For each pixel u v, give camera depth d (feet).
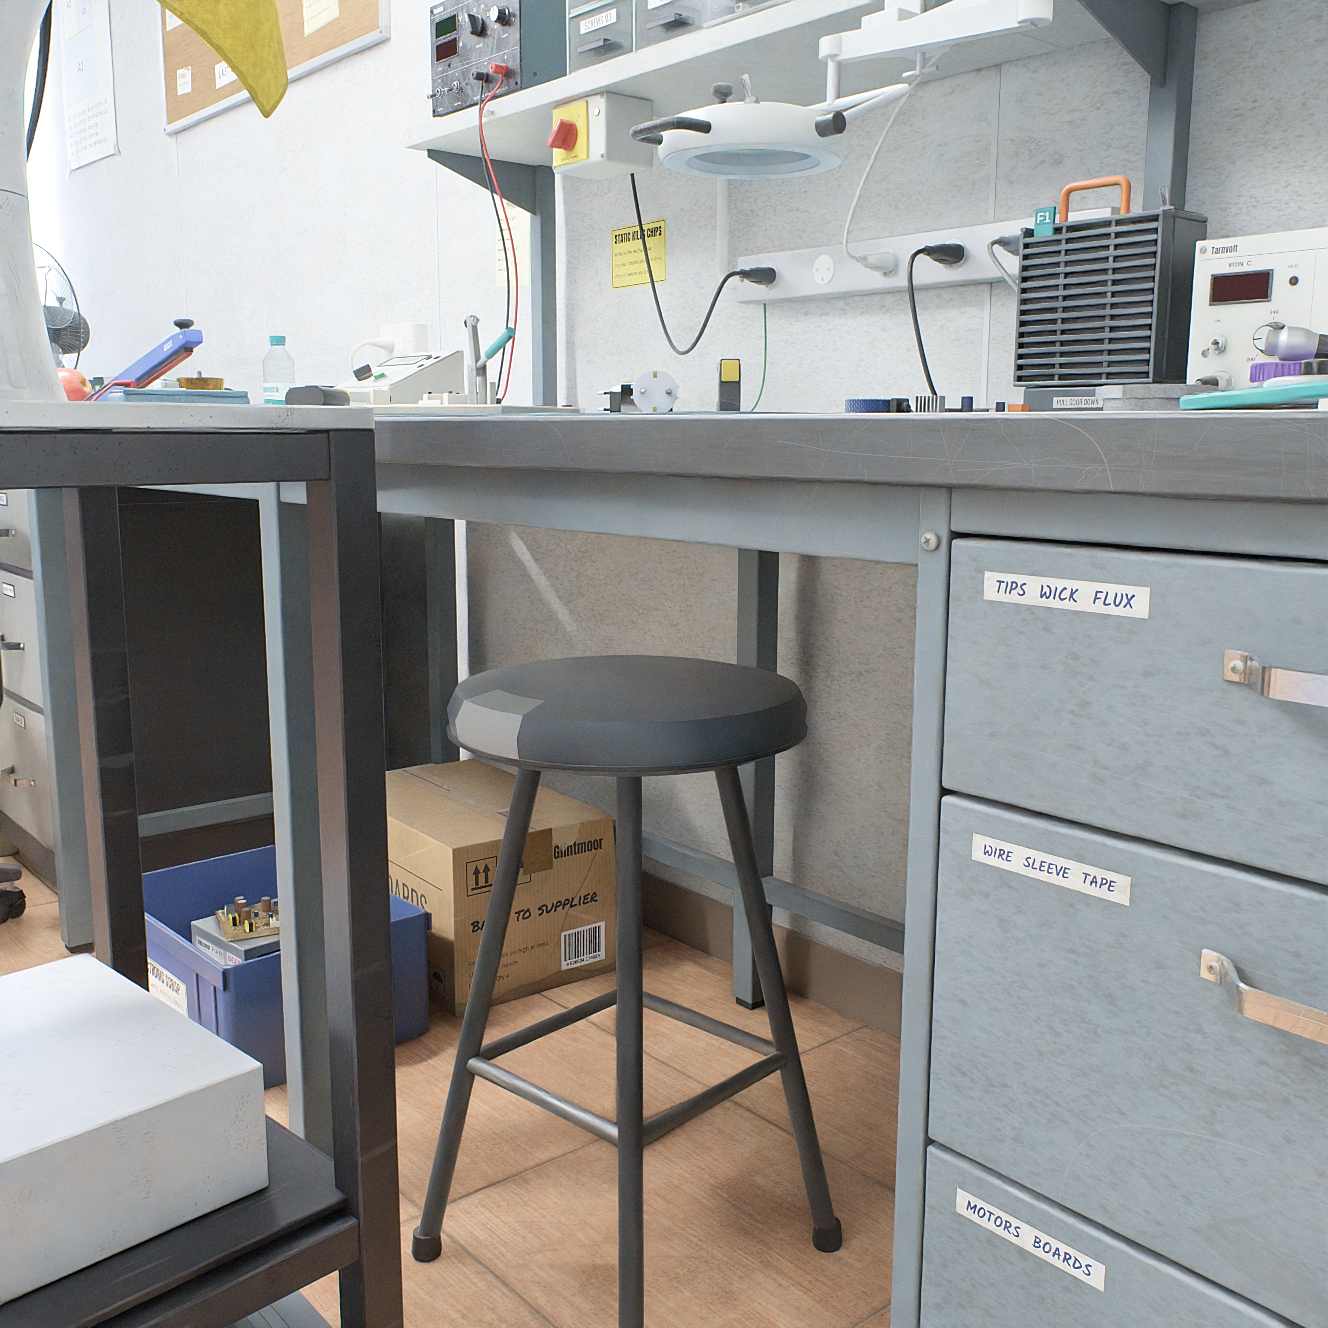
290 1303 3.992
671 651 6.684
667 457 2.641
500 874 4.017
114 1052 3.311
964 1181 2.359
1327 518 1.764
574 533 7.199
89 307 12.734
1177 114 4.208
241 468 2.789
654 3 5.015
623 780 3.688
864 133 5.405
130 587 6.965
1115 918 2.069
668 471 2.644
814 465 2.343
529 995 6.185
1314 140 4.085
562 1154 4.833
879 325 5.452
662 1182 4.657
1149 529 1.960
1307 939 1.842
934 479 2.147
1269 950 1.885
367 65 8.328
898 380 5.408
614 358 6.780
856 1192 4.601
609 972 6.457
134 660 7.028
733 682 3.877
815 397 5.762
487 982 4.070
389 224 8.331
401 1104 5.185
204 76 10.094
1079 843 2.104
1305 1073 1.864
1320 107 4.061
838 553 2.454
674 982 6.344
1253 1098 1.927
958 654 2.245
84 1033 3.414
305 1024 4.556
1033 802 2.162
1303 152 4.113
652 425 2.665
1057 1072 2.183
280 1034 5.290
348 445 2.962
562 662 4.196
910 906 2.391
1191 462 1.813
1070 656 2.081
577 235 6.903
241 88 9.632
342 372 9.008
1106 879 2.073
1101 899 2.085
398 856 6.258
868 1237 4.345
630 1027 3.653
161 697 7.148
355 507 2.994
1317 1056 1.849
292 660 4.348
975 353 5.111
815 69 4.951
